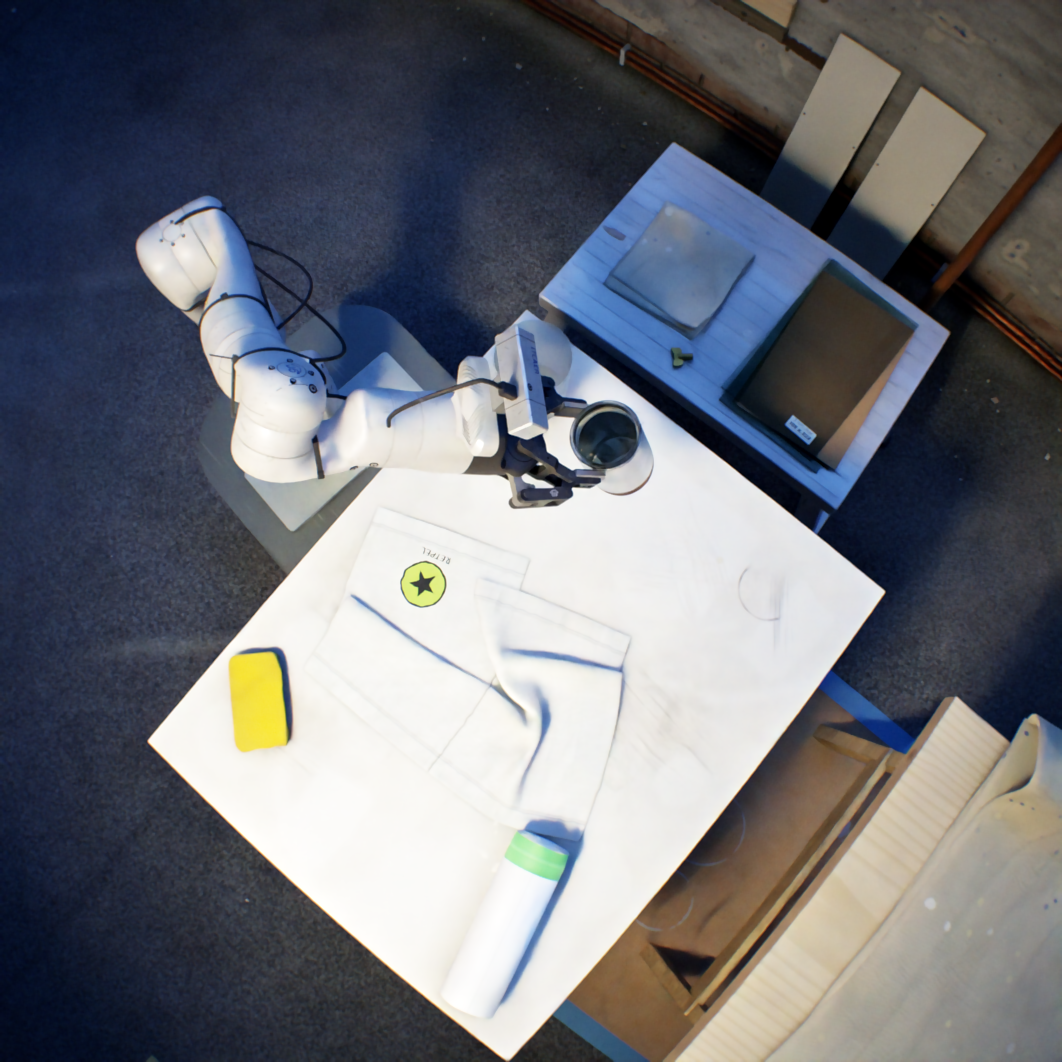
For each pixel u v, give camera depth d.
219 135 2.117
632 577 1.092
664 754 1.042
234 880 1.707
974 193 1.670
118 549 1.872
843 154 1.767
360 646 1.070
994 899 0.970
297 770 1.043
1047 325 1.820
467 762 1.041
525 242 2.023
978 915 0.966
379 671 1.067
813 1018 0.944
